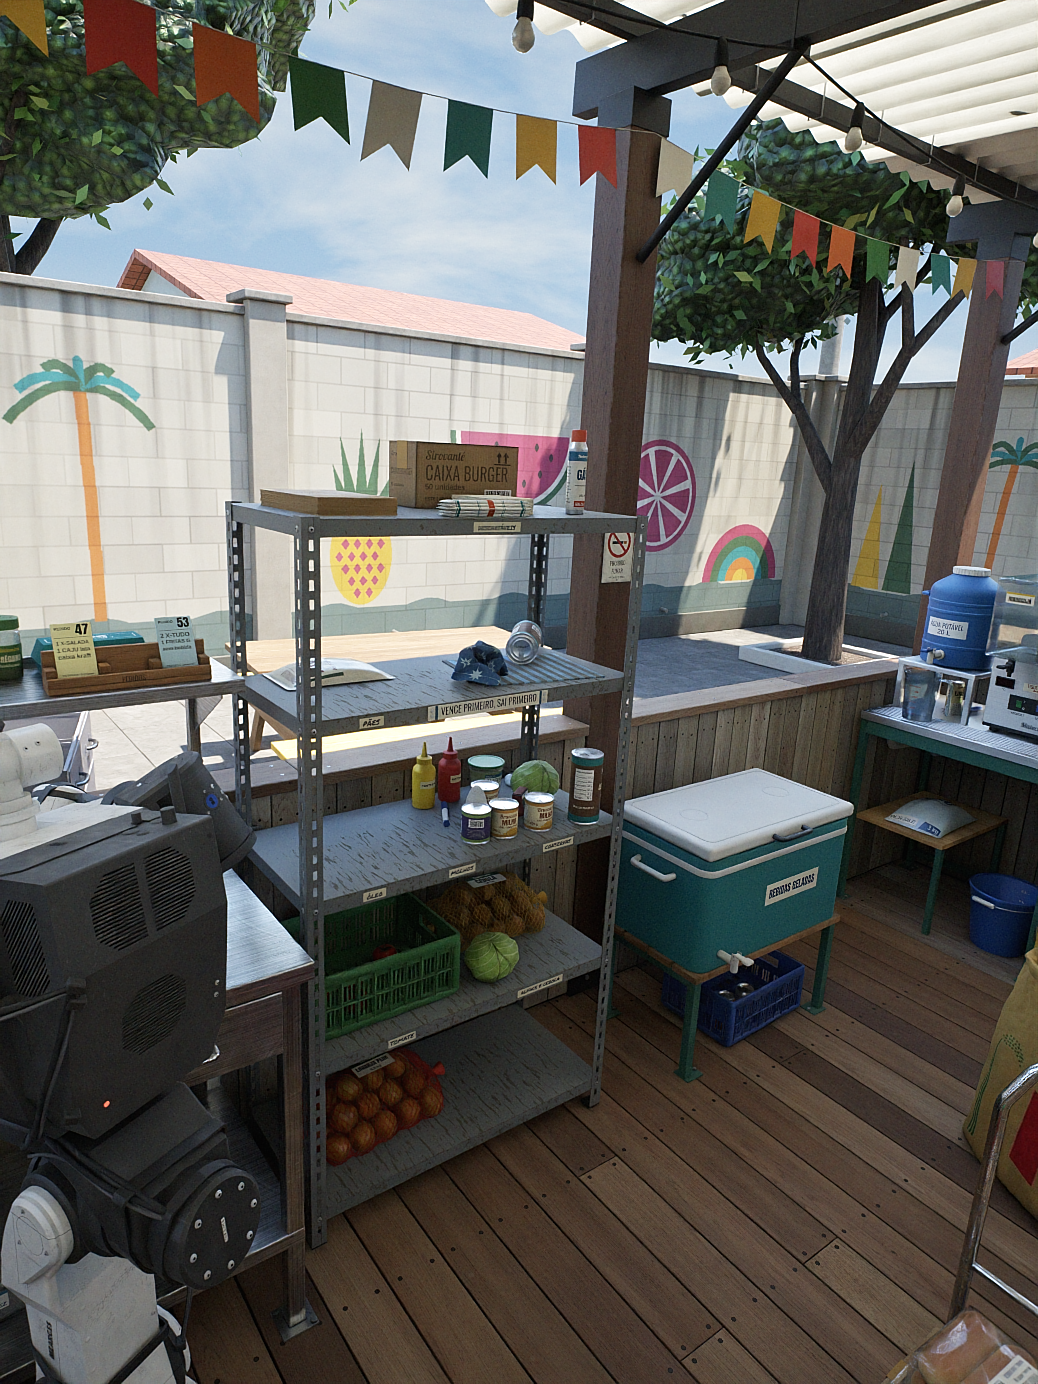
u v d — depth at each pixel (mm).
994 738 3434
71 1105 859
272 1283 2006
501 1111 2425
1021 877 3937
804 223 2888
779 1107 2636
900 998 3213
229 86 1807
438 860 2097
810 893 2901
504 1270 2066
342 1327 1914
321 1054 1974
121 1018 889
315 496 1759
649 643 9276
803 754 3656
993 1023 3092
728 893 2628
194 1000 977
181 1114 1007
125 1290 1098
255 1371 1815
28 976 906
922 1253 2165
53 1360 1094
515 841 2220
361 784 2429
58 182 6578
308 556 1682
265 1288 1994
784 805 2887
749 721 3390
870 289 7660
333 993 2223
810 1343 1929
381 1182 2176
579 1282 2045
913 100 2902
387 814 2347
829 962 3426
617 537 2751
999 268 3606
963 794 4107
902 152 3216
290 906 2386
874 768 4017
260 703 1954
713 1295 2029
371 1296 1987
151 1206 906
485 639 5324
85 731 3041
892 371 7357
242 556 2030
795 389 8463
